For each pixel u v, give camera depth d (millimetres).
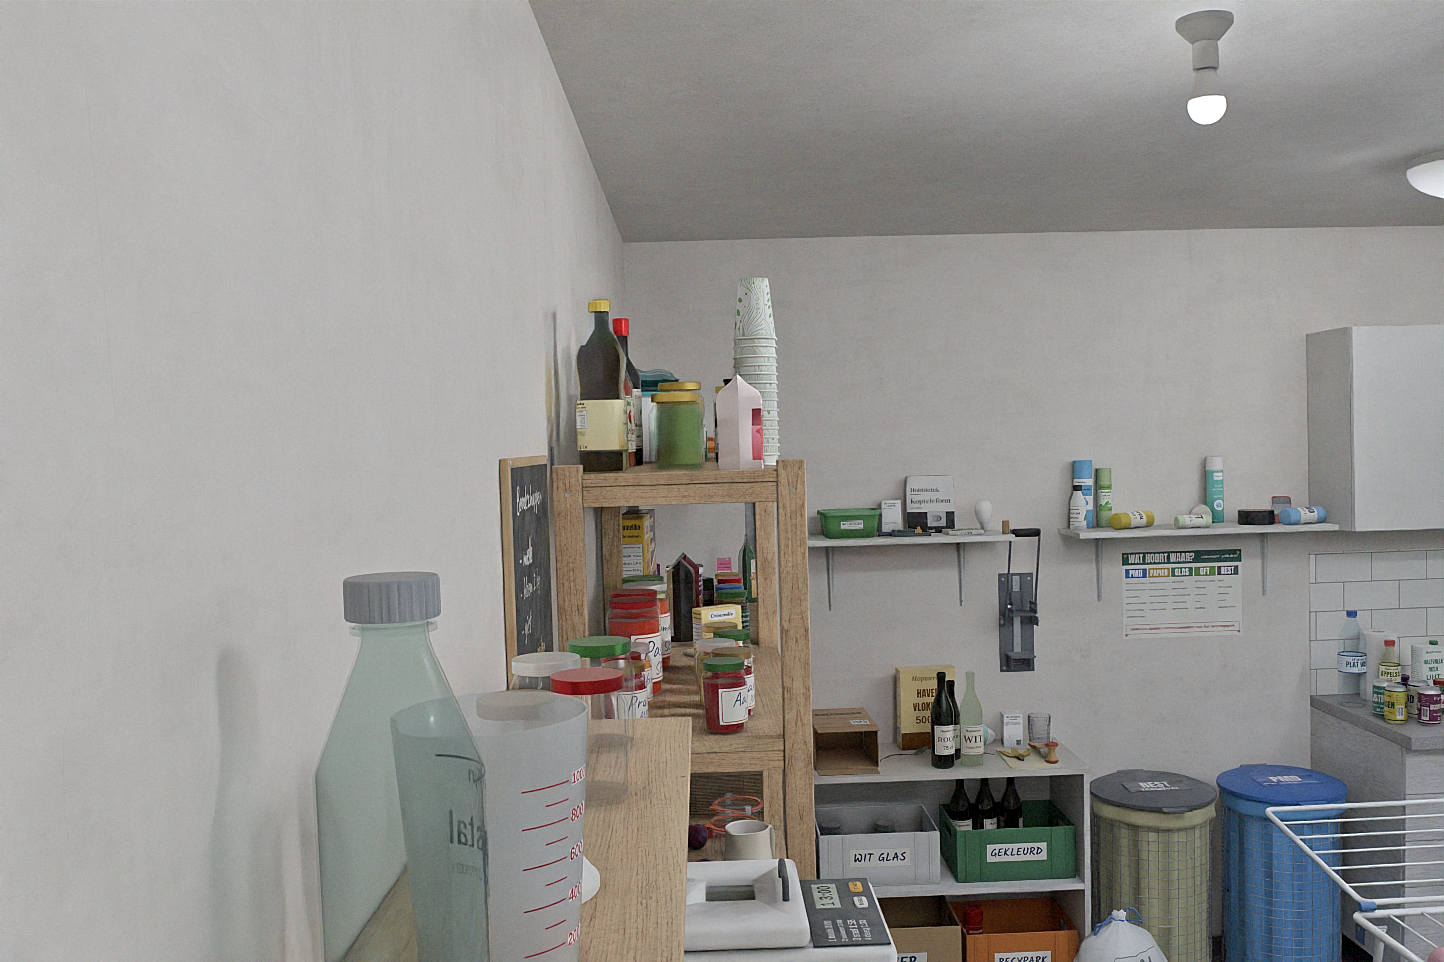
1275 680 4154
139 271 524
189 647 565
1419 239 4113
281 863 676
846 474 4105
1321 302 4114
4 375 418
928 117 2574
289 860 689
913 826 4082
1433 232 4114
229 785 606
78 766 459
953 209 3635
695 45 2063
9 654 416
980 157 2959
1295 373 4121
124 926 490
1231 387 4118
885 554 4116
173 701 545
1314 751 4134
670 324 4078
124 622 501
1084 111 2553
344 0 848
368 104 906
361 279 877
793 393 4092
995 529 4120
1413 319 4122
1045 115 2579
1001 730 4053
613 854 955
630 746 1299
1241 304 4110
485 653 1325
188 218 577
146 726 518
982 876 3803
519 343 1645
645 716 1920
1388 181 3346
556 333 2077
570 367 2287
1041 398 4108
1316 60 2220
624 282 4059
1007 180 3236
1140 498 4125
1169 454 4122
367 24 908
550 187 2047
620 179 3097
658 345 4079
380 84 943
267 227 685
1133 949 3479
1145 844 3731
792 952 1563
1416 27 2038
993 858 3801
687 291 4075
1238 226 4056
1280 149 2936
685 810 1066
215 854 585
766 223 3787
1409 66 2263
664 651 2462
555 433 2022
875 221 3804
